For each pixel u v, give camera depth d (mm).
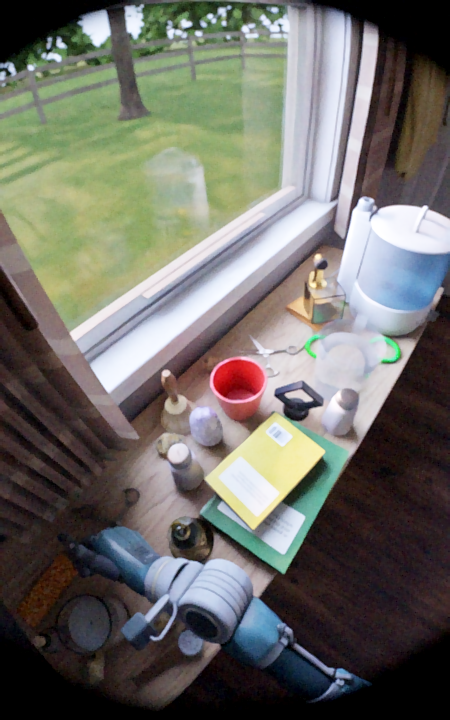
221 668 874
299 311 817
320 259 689
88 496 573
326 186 882
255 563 487
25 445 381
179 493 568
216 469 533
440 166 1443
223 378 653
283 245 786
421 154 1151
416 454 1274
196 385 716
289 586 1020
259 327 817
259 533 486
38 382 343
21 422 347
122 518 545
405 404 1428
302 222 851
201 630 319
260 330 810
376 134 751
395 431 1349
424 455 1268
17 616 443
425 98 854
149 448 627
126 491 571
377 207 1391
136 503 561
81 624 399
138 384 627
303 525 488
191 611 321
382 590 979
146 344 604
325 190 892
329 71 671
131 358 584
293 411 639
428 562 1014
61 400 379
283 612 970
